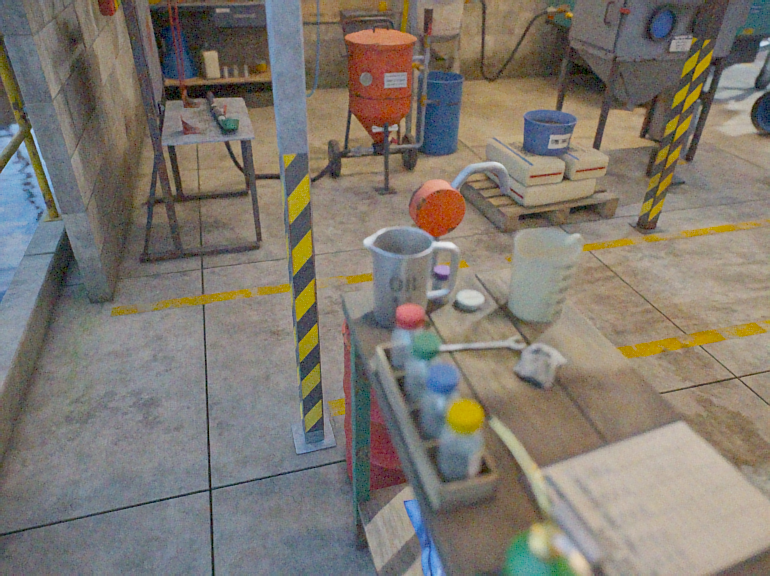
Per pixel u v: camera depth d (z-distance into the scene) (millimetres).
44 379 2248
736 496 807
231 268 2963
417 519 1505
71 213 2429
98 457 1936
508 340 1088
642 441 887
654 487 816
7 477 1864
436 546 761
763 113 4959
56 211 3058
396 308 1090
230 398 2177
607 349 1082
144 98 2575
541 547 620
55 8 2428
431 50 6075
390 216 3504
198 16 5313
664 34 3728
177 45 4944
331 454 1962
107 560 1634
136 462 1921
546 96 5883
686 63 2935
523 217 3526
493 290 1243
